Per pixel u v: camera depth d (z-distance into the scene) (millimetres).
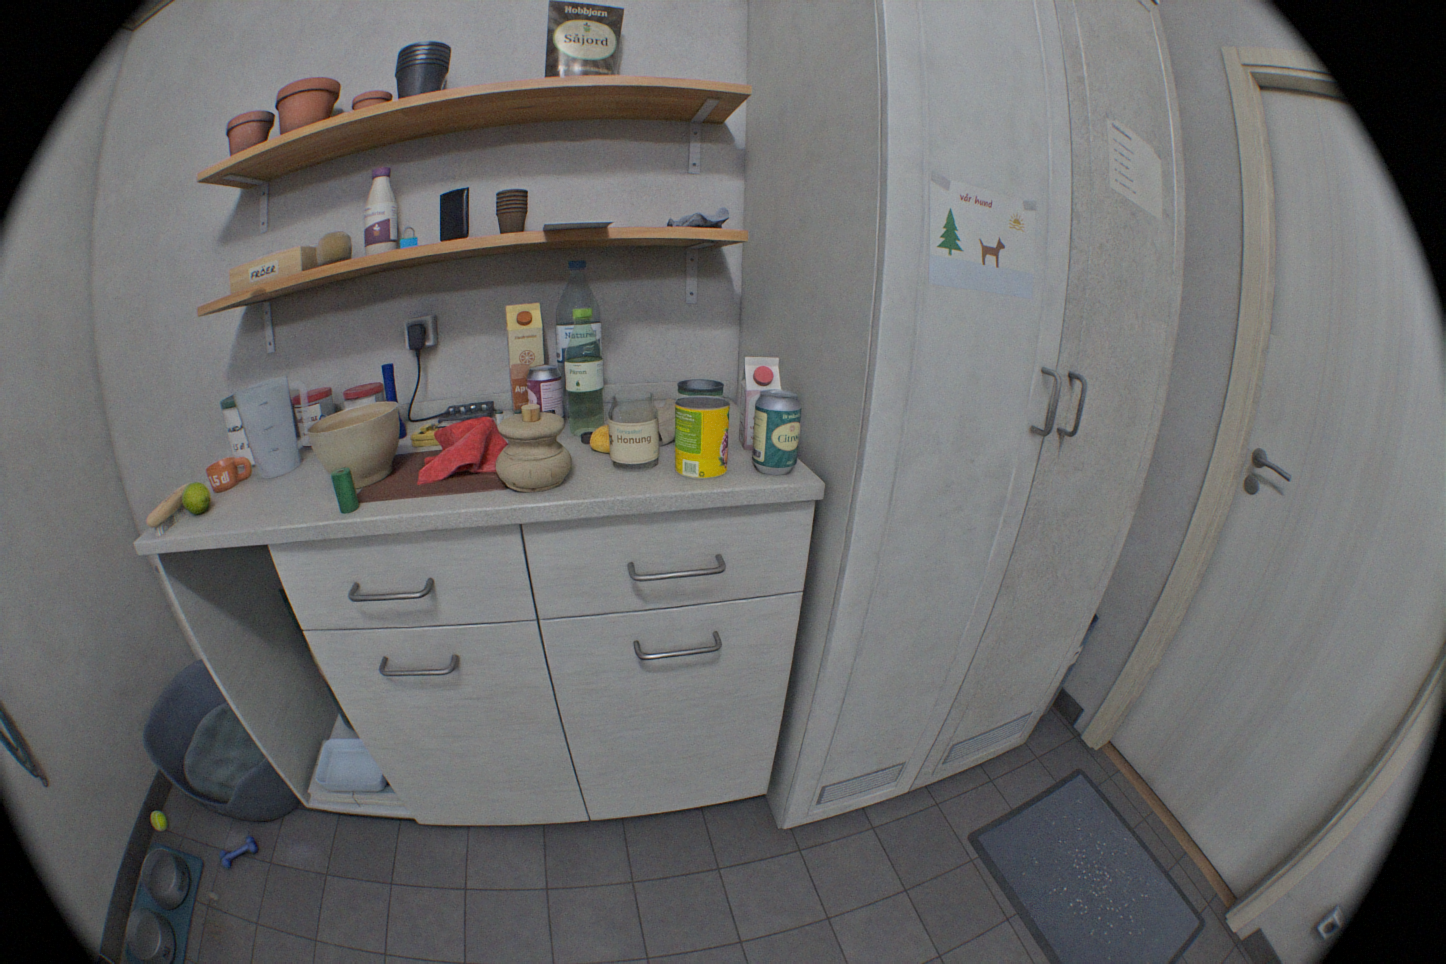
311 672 1041
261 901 606
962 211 508
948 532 728
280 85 537
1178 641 955
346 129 566
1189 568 874
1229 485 748
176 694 899
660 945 786
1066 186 510
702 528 718
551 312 998
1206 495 815
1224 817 651
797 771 941
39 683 314
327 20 489
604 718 845
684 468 710
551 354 1038
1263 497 683
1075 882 778
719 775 1000
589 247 947
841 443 690
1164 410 930
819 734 880
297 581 599
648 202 936
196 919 442
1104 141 478
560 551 683
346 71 592
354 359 919
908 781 1086
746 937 808
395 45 601
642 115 816
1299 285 453
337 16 494
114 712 601
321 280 707
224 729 976
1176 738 906
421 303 913
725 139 899
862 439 635
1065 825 944
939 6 362
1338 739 351
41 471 408
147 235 548
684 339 1092
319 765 881
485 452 739
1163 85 419
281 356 855
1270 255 491
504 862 934
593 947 767
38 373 351
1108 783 1032
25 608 314
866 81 452
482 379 1023
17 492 309
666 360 1104
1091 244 557
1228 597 794
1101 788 1024
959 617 828
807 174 663
